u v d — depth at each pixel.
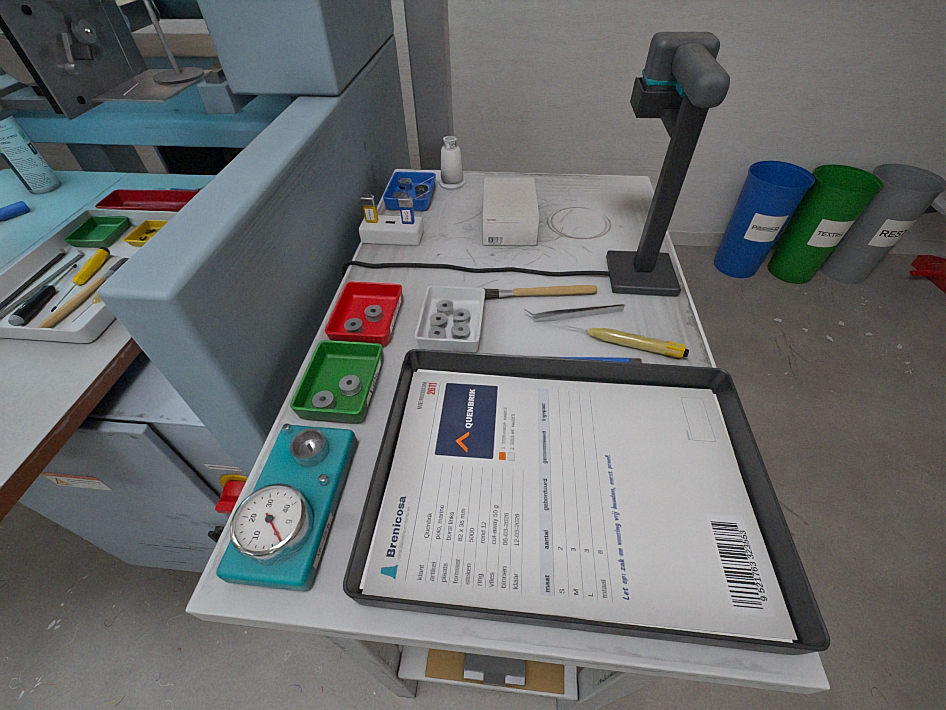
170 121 0.800
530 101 1.707
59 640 1.045
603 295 0.549
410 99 1.747
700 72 0.389
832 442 1.357
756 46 1.510
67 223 0.695
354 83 0.636
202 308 0.351
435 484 0.377
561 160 1.858
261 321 0.436
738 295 1.826
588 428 0.412
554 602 0.315
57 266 0.660
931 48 1.465
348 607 0.321
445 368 0.463
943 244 1.938
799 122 1.663
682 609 0.310
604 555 0.335
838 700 0.941
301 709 0.949
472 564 0.333
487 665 0.740
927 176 1.644
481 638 0.307
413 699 0.957
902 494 1.242
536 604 0.314
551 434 0.408
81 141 0.842
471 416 0.423
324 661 1.006
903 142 1.676
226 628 1.055
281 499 0.338
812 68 1.538
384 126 0.786
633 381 0.447
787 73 1.556
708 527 0.348
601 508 0.360
